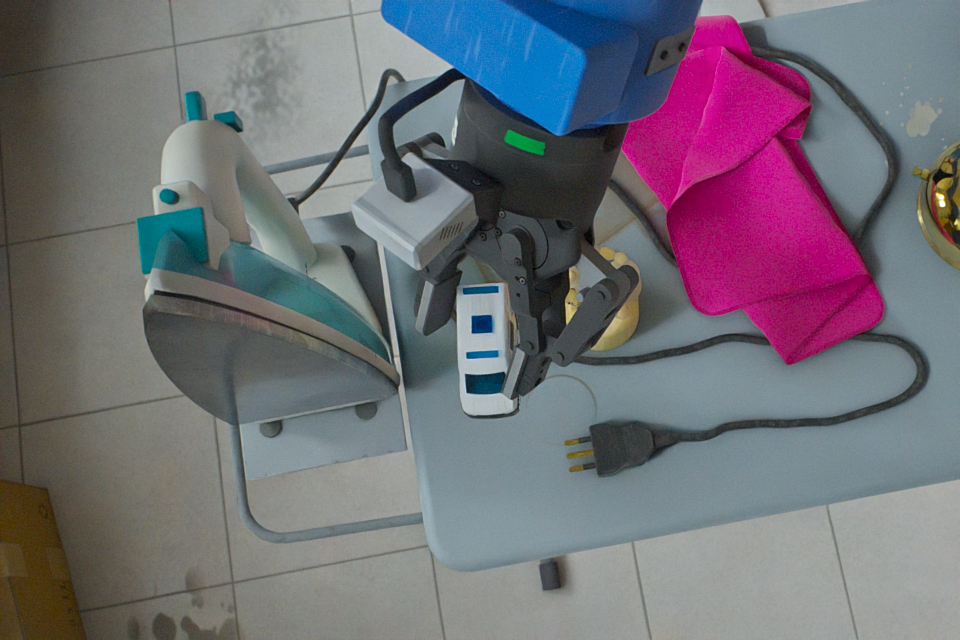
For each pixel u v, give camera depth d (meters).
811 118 0.814
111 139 1.785
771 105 0.799
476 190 0.445
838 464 0.758
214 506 1.653
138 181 1.769
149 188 1.766
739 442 0.761
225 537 1.643
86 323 1.717
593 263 0.501
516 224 0.507
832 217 0.795
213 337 0.554
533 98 0.399
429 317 0.574
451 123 0.815
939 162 0.773
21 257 1.742
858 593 1.617
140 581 1.629
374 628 1.612
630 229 0.796
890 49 0.826
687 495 0.754
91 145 1.783
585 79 0.385
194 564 1.634
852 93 0.818
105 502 1.656
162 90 1.804
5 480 1.548
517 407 0.585
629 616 1.613
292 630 1.612
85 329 1.715
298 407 0.733
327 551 1.637
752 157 0.801
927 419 0.764
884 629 1.606
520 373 0.556
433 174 0.437
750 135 0.799
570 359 0.526
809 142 0.810
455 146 0.478
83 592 1.627
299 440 0.779
